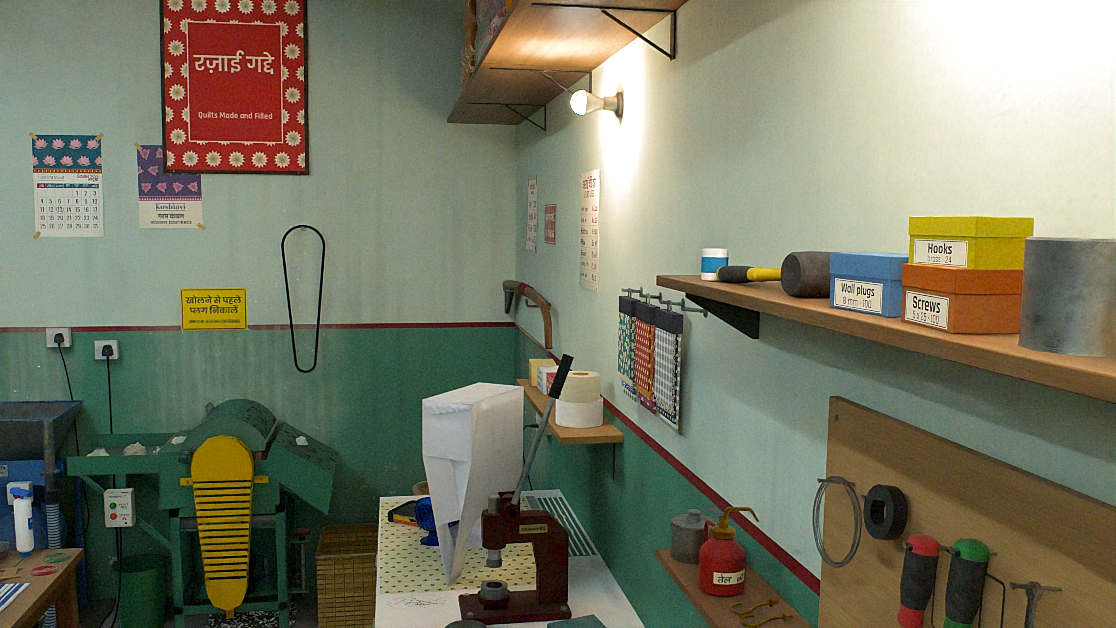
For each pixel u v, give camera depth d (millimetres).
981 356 686
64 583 2863
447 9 4245
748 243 1527
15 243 4005
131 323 4134
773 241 1426
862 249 1153
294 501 4240
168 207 4108
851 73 1174
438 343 4404
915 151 1031
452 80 4284
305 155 4183
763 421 1471
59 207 4022
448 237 4359
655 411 1996
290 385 4296
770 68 1428
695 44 1780
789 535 1375
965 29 935
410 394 4406
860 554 1131
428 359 4404
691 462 1831
